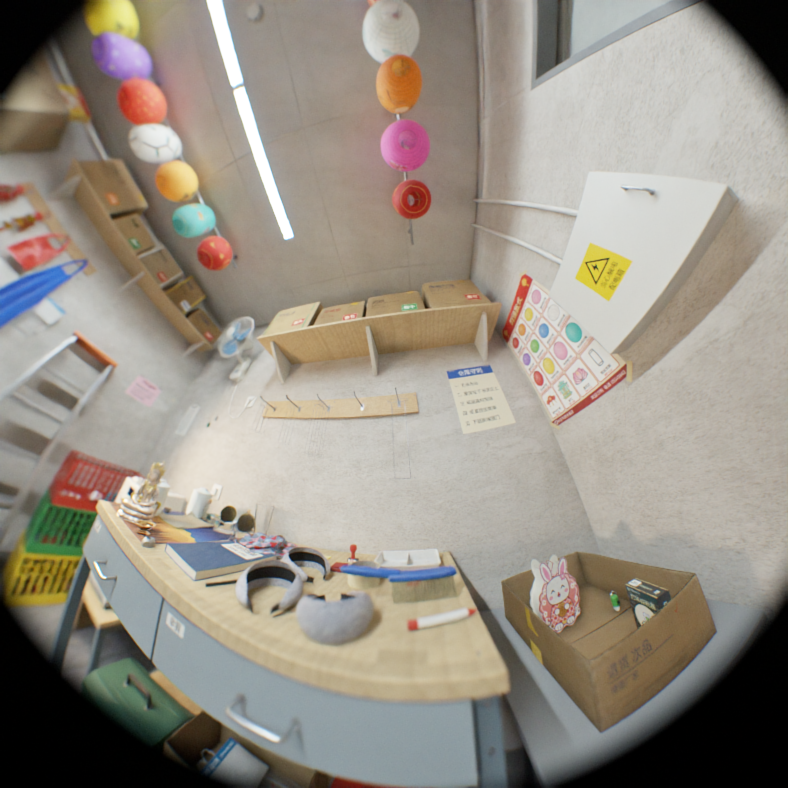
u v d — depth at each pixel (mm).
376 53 296
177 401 1085
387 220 1178
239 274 1341
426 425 823
